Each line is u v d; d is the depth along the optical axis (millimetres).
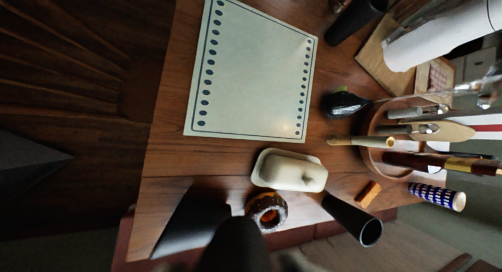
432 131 209
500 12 204
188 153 190
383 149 300
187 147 189
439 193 351
